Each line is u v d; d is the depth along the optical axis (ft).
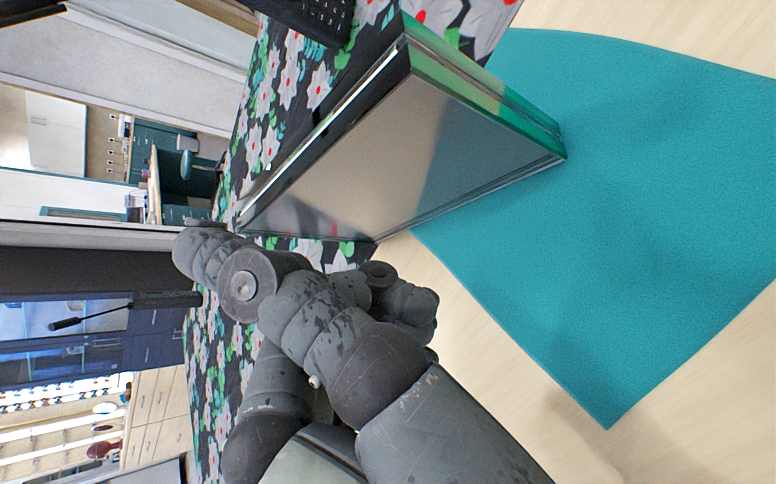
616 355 0.490
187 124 6.754
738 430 0.394
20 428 9.377
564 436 0.540
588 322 0.521
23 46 5.037
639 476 0.463
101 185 12.946
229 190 2.157
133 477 15.115
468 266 0.699
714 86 0.425
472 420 0.194
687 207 0.439
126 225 7.830
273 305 0.228
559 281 0.557
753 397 0.387
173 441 12.377
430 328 0.393
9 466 10.826
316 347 0.216
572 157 0.552
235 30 8.552
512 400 0.611
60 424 10.783
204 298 2.534
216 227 0.280
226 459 0.207
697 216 0.431
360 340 0.214
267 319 0.229
